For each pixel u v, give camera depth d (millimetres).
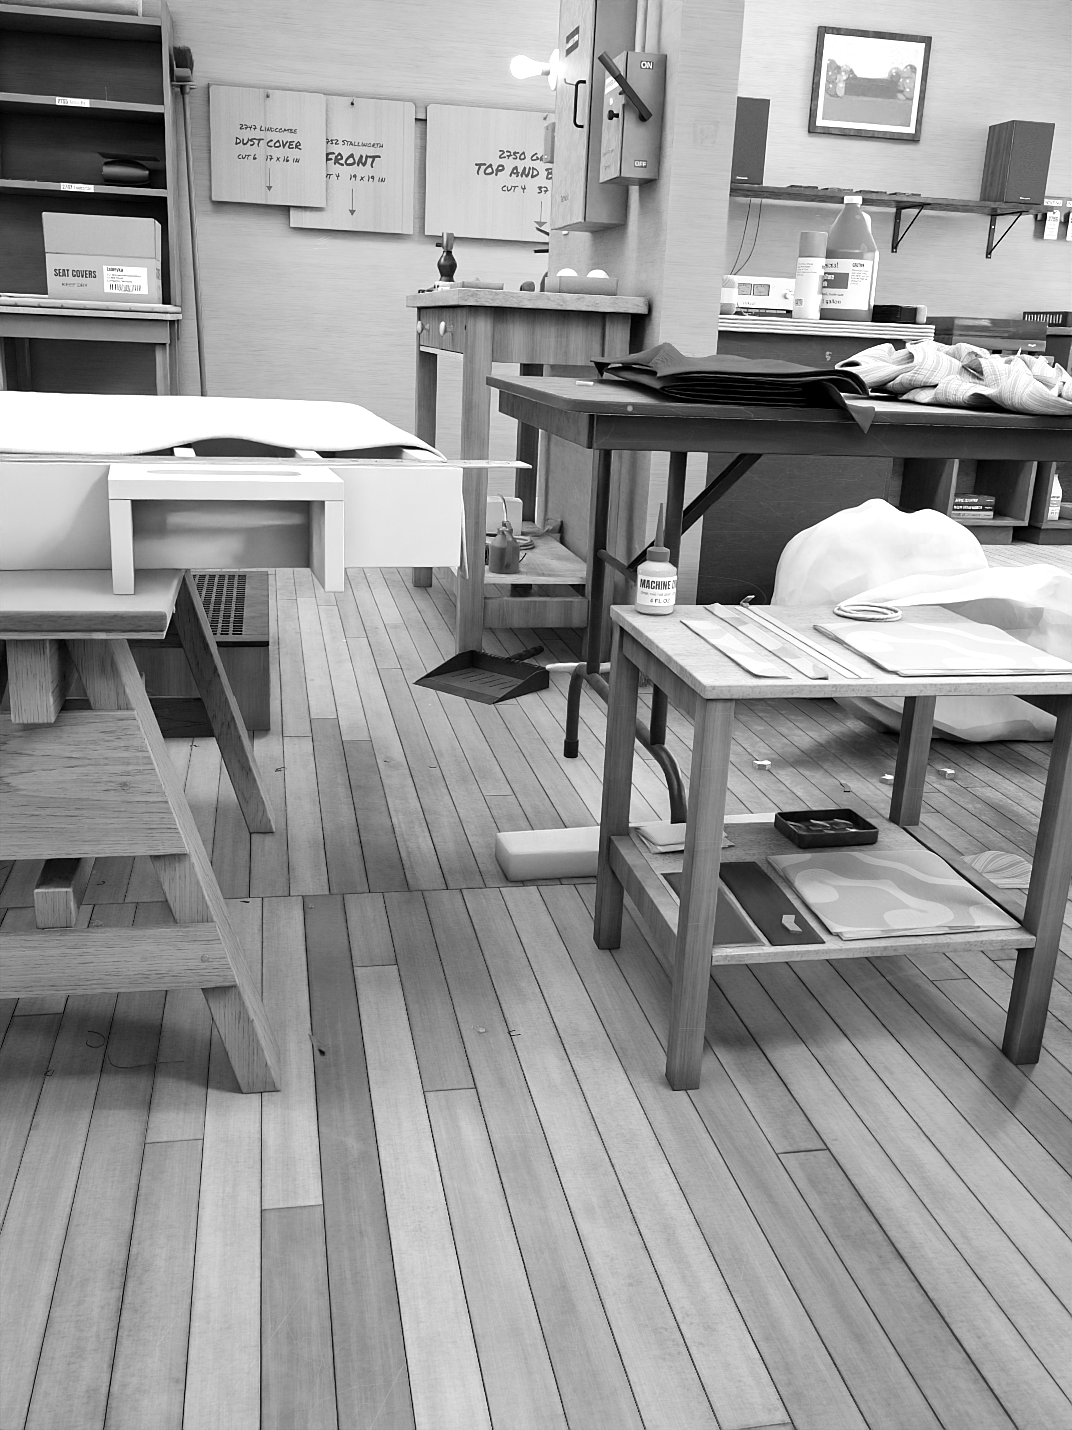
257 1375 1045
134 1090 1419
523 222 5236
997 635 1575
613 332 3057
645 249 3071
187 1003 1602
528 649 3191
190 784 2343
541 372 4050
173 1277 1147
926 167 5522
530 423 2081
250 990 1433
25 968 1316
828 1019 1634
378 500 1408
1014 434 1828
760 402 1735
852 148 5438
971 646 1516
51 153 4855
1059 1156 1378
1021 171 5321
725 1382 1060
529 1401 1032
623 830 1743
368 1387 1038
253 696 2641
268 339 5204
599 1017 1615
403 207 5131
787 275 5539
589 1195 1281
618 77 2855
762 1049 1558
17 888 1894
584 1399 1036
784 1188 1305
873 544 3004
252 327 5179
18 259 4936
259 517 1377
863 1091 1480
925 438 1803
